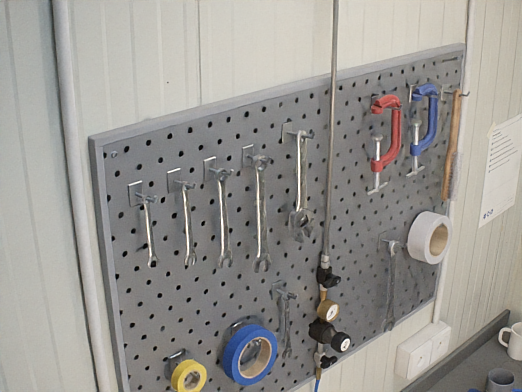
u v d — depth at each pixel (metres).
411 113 1.449
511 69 1.747
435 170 1.589
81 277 1.029
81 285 1.033
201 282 1.179
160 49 0.997
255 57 1.128
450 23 1.485
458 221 1.793
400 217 1.546
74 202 0.962
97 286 1.055
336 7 1.163
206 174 1.106
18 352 0.989
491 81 1.690
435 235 1.628
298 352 1.443
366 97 1.327
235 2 1.063
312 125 1.245
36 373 1.023
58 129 0.925
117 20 0.933
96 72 0.937
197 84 1.065
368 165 1.400
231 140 1.123
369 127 1.396
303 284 1.377
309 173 1.282
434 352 1.825
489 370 2.040
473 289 2.001
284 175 1.237
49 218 0.959
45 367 1.032
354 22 1.266
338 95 1.268
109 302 1.064
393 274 1.524
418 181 1.552
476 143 1.731
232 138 1.123
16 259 0.941
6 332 0.964
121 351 1.102
